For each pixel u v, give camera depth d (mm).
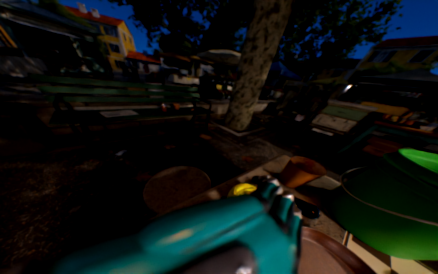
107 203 783
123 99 1356
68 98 1102
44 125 1181
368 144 1854
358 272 171
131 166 1099
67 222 665
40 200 744
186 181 588
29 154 1049
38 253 548
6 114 823
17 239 579
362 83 6725
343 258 184
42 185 828
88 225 666
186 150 1454
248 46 1547
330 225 237
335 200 256
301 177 269
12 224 625
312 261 178
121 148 1312
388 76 4721
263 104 3716
